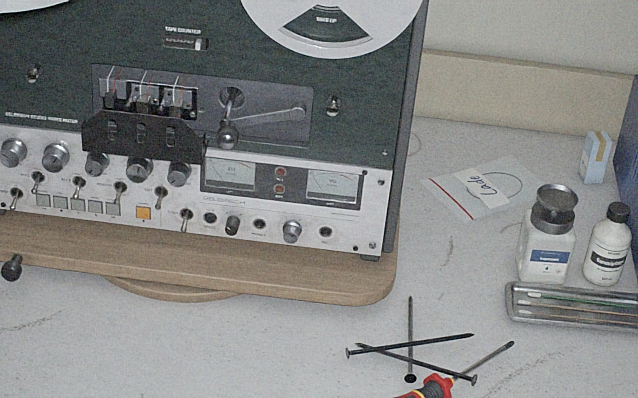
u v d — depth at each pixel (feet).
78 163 3.905
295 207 3.926
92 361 3.702
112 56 3.651
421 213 4.540
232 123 3.792
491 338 3.957
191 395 3.616
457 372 3.688
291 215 3.947
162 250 4.038
